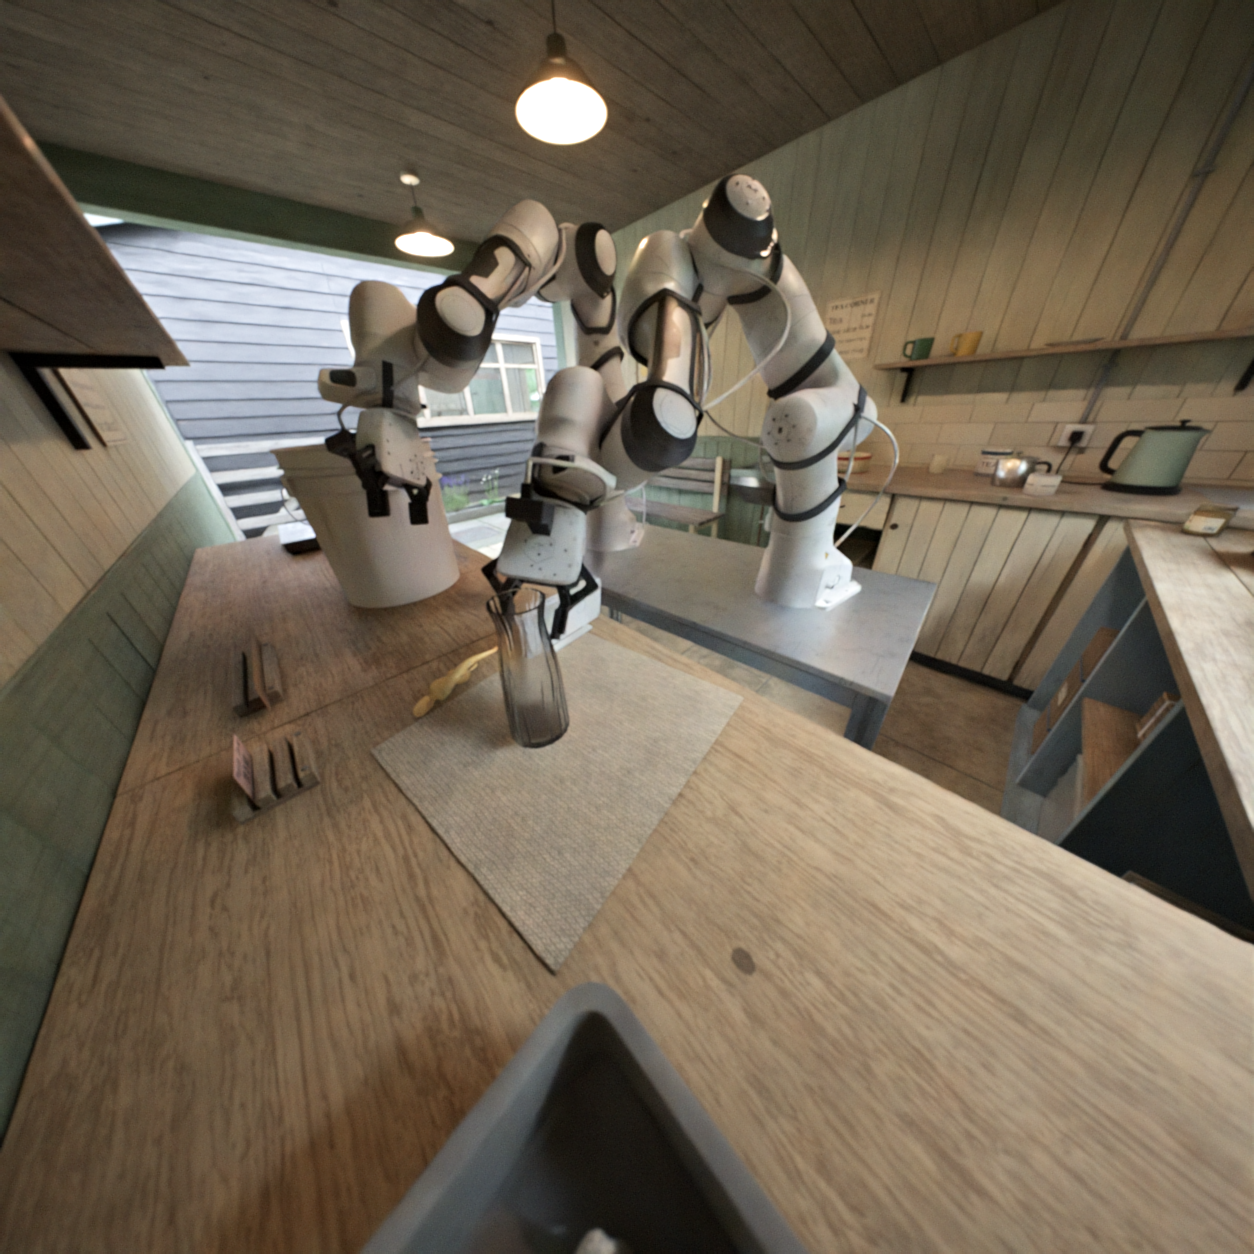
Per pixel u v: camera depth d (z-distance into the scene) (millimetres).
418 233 2027
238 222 2097
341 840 391
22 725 375
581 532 460
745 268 582
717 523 2988
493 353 7673
